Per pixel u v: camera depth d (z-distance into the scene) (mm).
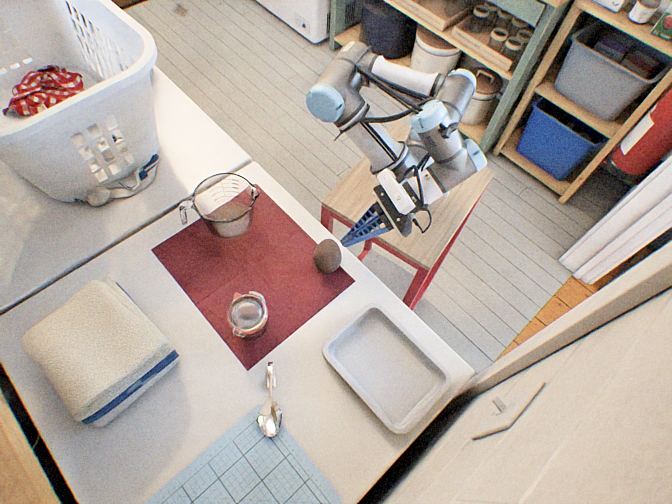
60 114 714
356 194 1076
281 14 2758
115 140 1027
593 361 385
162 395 749
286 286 865
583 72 1764
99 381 648
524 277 1954
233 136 2300
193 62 2585
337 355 796
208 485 682
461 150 754
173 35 2704
